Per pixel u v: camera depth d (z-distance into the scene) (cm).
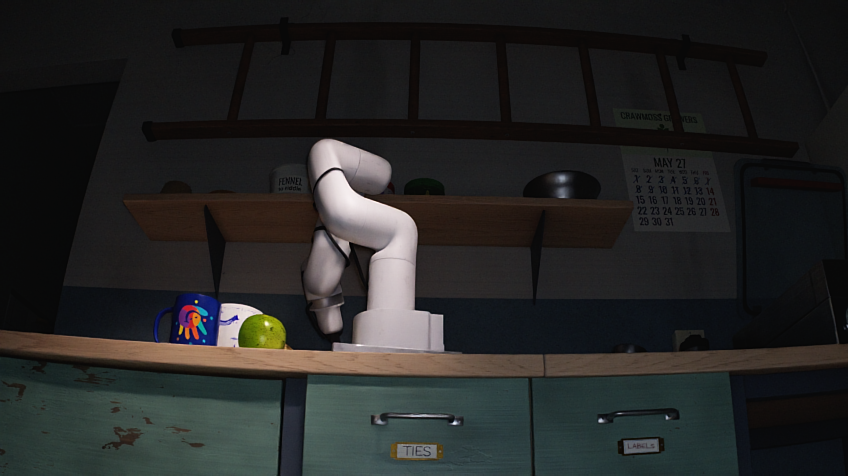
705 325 166.5
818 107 202.9
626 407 95.1
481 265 172.3
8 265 287.9
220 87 196.3
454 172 184.5
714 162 189.6
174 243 172.4
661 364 97.1
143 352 95.2
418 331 105.9
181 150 185.7
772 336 134.0
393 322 105.7
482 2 215.2
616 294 169.8
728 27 217.1
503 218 160.6
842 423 147.4
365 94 195.8
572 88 199.5
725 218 181.0
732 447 92.3
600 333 165.0
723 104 200.1
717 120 197.0
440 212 158.2
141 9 212.9
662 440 92.7
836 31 222.5
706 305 169.0
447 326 164.8
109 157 184.3
